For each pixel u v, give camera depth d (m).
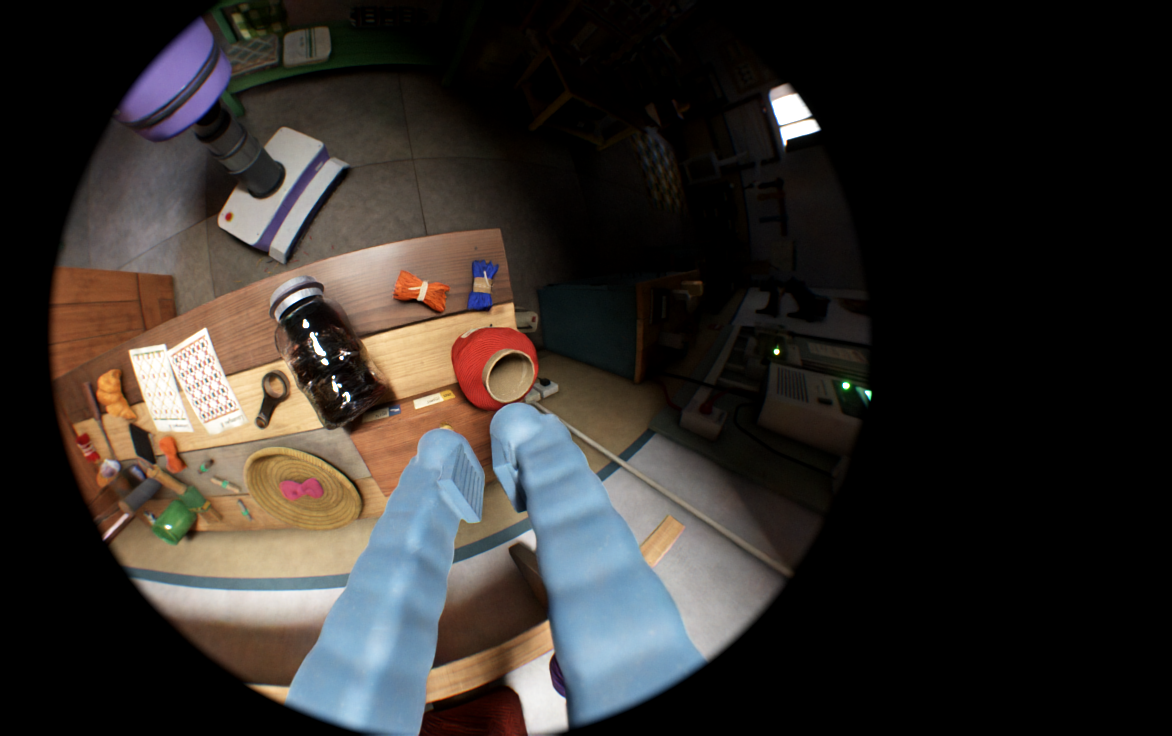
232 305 0.270
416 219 1.074
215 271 0.735
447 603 0.219
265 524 0.326
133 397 0.176
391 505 0.081
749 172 1.212
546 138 1.218
